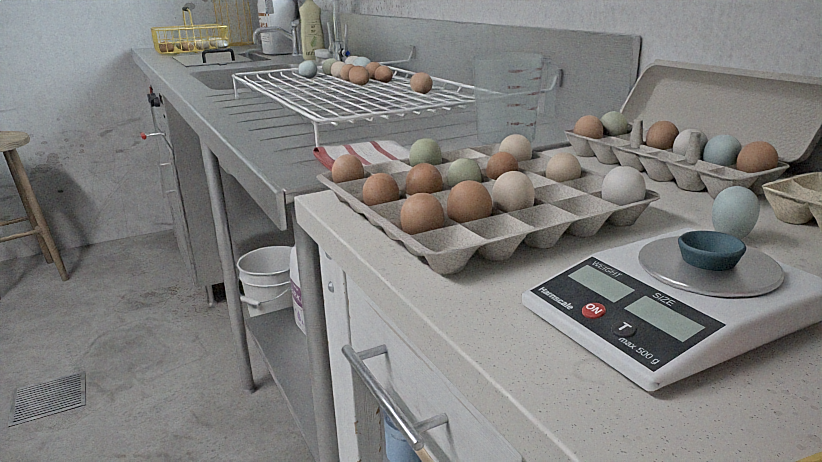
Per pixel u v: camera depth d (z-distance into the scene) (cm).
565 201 65.2
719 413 37.7
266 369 198.8
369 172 76.7
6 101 267.2
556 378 41.4
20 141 241.6
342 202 76.1
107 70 280.7
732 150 75.2
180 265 275.6
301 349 165.5
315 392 97.2
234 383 192.4
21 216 284.4
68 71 274.0
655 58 97.5
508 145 79.3
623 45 100.3
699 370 40.2
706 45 89.0
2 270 276.6
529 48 121.7
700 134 77.1
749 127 82.1
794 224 65.1
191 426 174.2
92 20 271.8
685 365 39.3
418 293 53.3
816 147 78.2
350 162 73.8
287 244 243.1
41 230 255.1
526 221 63.1
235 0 295.6
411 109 101.4
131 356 208.5
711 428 36.5
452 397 53.2
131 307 240.6
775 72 78.7
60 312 238.7
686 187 75.6
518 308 50.3
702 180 72.9
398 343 62.3
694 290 44.6
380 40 182.5
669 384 40.5
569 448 35.3
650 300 44.8
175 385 192.4
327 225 69.0
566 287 48.6
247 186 95.2
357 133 110.7
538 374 41.9
